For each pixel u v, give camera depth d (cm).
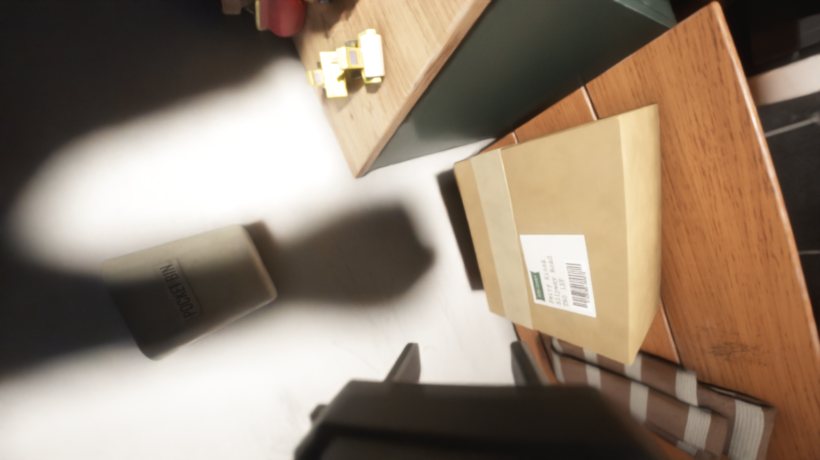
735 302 23.5
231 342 32.8
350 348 40.3
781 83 28.8
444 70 22.1
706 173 21.9
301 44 37.9
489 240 33.7
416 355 14.3
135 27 32.2
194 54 35.4
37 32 27.4
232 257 27.2
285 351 35.8
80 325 26.0
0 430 22.1
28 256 24.8
